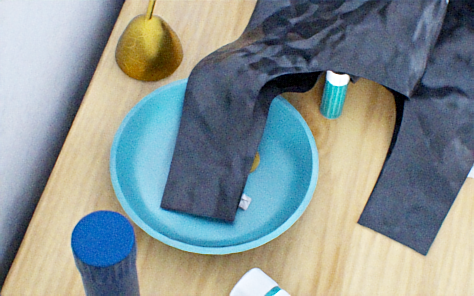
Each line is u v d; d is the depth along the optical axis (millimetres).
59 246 576
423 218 590
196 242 566
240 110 592
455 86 638
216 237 573
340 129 626
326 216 592
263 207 587
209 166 595
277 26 645
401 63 585
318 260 576
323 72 649
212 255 576
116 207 591
